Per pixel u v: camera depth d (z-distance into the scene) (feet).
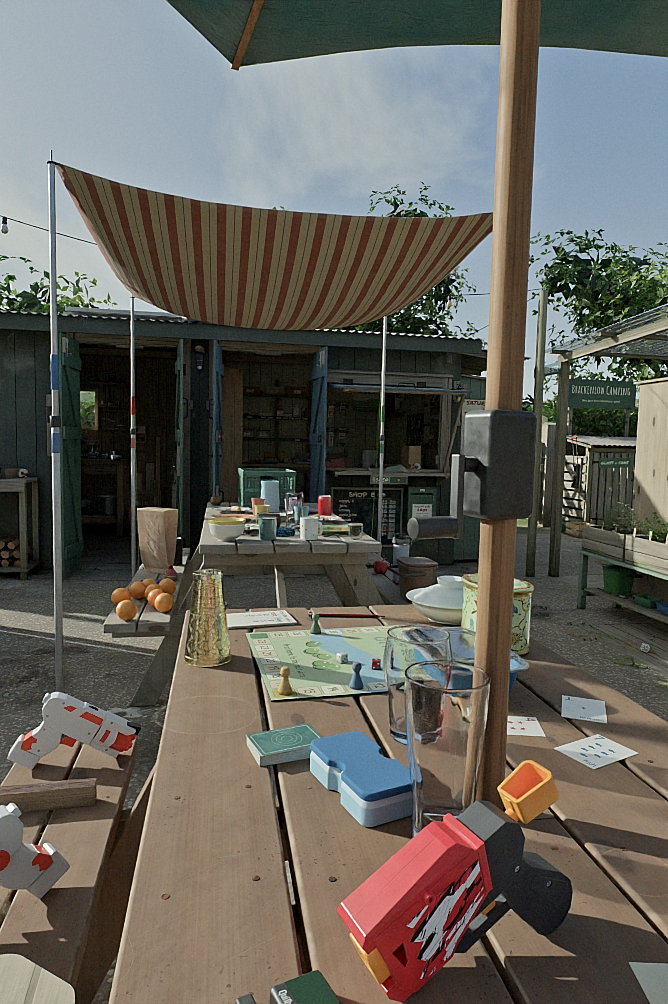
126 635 8.904
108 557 20.672
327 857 2.036
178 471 17.571
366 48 4.645
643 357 19.165
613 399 32.046
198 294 9.944
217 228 8.082
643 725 3.075
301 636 4.335
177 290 9.952
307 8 4.401
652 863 2.044
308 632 4.431
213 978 1.566
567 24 4.406
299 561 9.262
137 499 26.061
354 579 9.569
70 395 17.268
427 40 4.551
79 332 17.331
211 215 7.869
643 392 15.255
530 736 2.929
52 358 7.371
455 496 2.134
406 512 20.013
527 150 2.078
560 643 12.586
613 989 1.562
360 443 28.322
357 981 1.567
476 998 1.527
